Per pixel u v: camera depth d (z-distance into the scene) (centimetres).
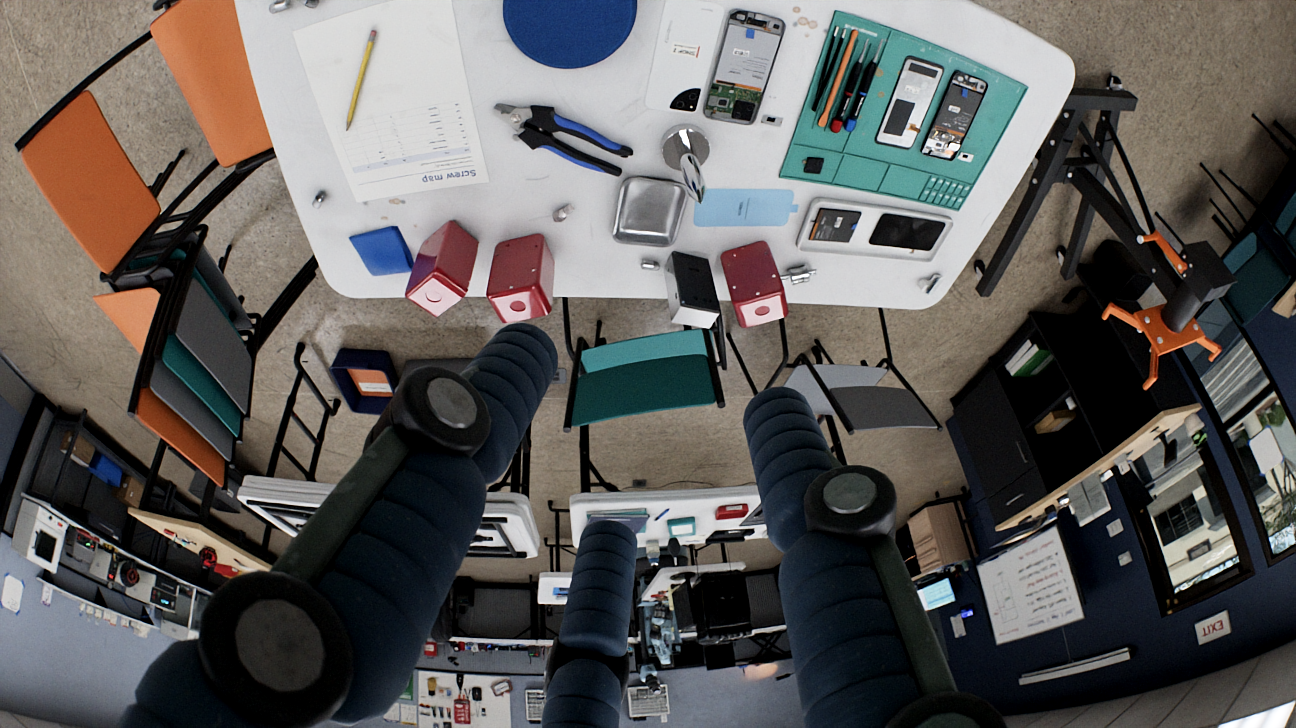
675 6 47.2
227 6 50.7
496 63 50.5
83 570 204.4
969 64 52.1
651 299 194.5
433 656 504.4
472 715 483.6
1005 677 375.4
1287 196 123.6
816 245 79.1
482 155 60.5
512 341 9.4
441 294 64.0
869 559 6.3
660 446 298.3
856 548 6.4
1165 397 142.7
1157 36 91.9
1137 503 161.8
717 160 65.3
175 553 349.7
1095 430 177.5
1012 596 354.7
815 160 65.2
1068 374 198.1
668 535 204.2
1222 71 91.8
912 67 53.1
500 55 49.8
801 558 6.5
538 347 9.7
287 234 144.1
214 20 51.6
